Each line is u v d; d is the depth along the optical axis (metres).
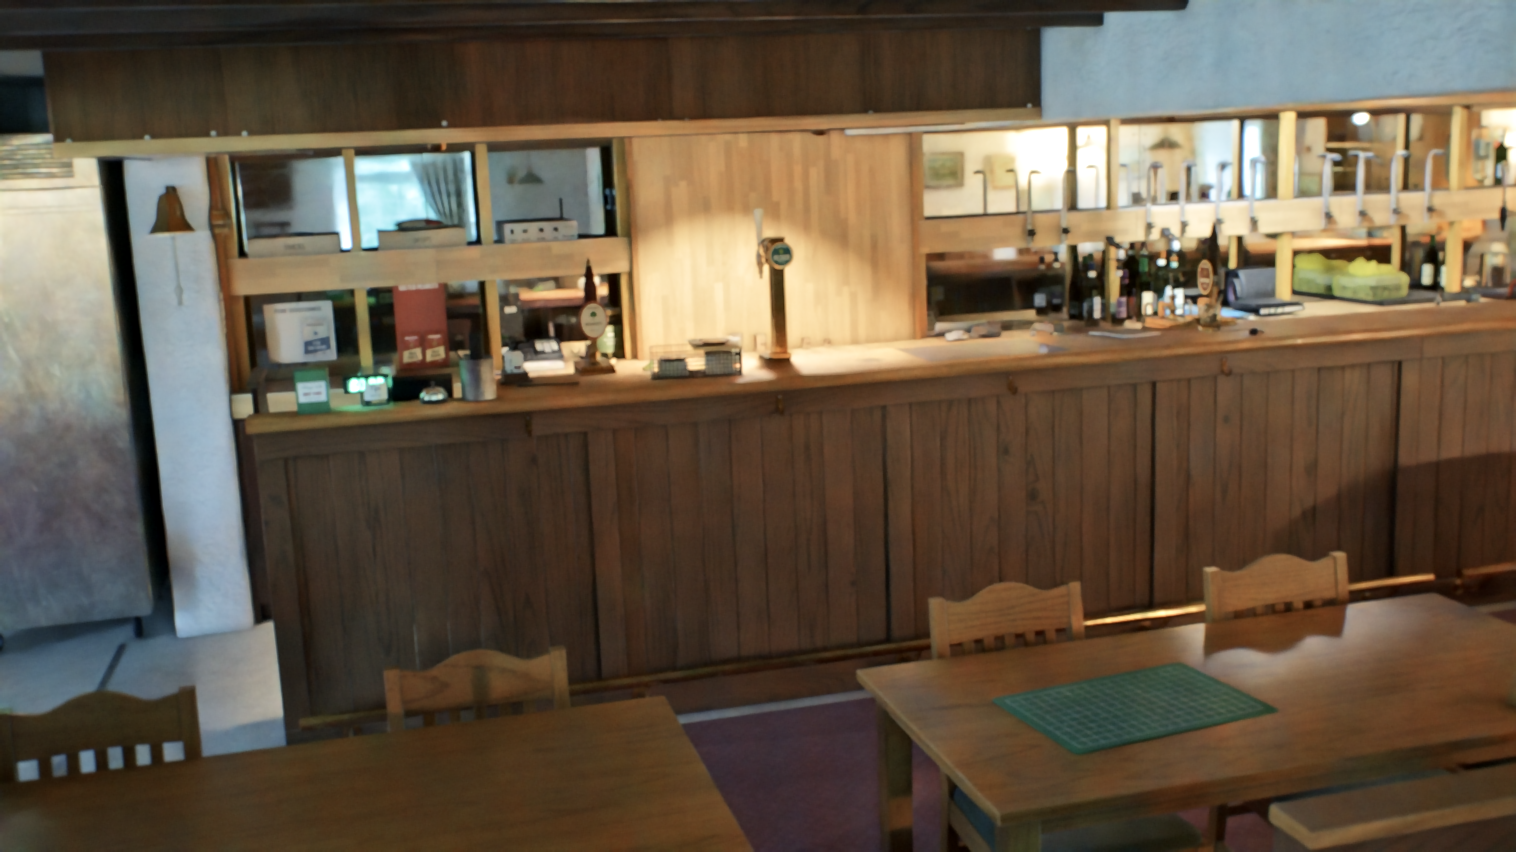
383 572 4.519
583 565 4.677
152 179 5.561
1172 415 5.113
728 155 6.241
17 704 5.185
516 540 4.609
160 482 6.275
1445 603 3.331
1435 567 5.520
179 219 5.451
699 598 4.795
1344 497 5.365
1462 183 7.219
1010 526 5.039
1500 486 5.534
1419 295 7.226
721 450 4.731
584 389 4.562
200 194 5.614
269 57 3.932
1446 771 3.141
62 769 4.590
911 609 4.980
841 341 6.507
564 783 2.567
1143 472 5.137
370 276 5.962
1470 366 5.411
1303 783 2.571
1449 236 7.289
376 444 4.433
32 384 5.484
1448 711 2.718
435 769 2.650
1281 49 3.329
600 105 4.174
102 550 5.644
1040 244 6.686
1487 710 2.715
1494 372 5.442
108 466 5.600
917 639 4.804
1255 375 5.187
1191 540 5.231
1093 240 6.750
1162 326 5.403
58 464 5.553
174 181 5.583
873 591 4.949
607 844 2.332
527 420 4.535
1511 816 1.903
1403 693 2.814
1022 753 2.612
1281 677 2.922
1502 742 2.622
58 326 5.474
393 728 2.888
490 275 6.083
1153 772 2.511
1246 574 3.335
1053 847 2.865
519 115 4.122
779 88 4.297
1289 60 3.304
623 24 3.778
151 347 5.657
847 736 4.595
